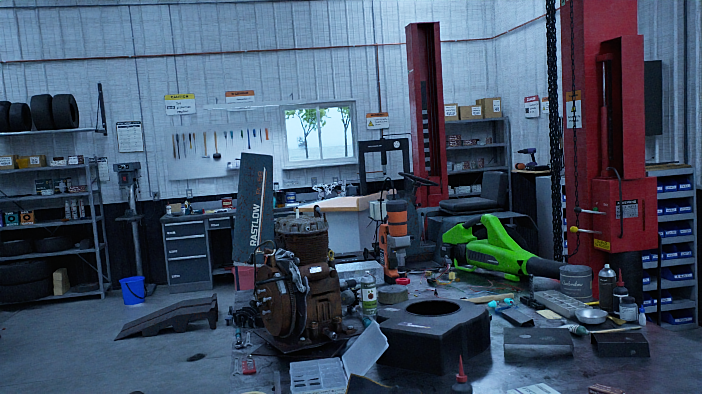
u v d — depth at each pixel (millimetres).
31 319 6460
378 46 7873
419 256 4627
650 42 5096
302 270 2110
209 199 7681
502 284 2938
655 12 4994
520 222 4670
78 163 7067
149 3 7347
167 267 7050
